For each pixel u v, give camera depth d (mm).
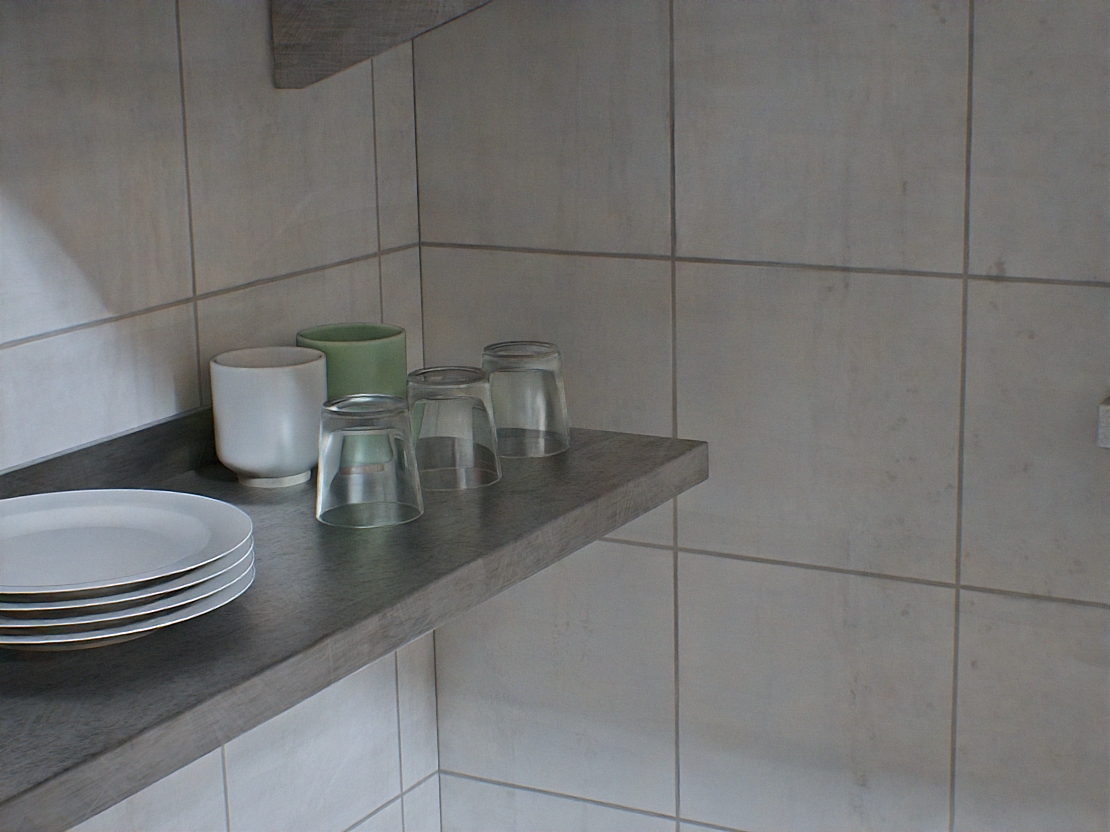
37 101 1094
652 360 1369
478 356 1436
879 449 1303
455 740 1517
